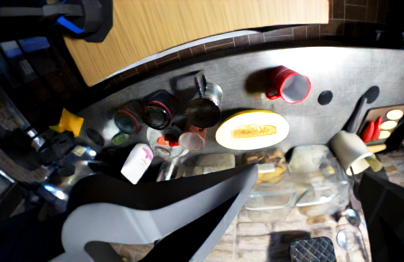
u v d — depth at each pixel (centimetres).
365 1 41.8
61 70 128.8
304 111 37.7
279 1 22.3
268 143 40.2
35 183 109.4
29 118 88.4
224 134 40.6
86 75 44.2
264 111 34.0
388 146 38.8
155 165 73.8
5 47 48.1
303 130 42.6
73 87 147.9
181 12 28.1
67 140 29.4
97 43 34.8
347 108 32.7
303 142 46.2
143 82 40.1
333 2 53.9
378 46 29.8
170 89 40.8
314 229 37.0
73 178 59.8
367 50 19.8
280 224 43.8
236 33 81.4
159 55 100.0
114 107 49.1
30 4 58.3
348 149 33.1
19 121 91.1
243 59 31.5
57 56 113.7
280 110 39.4
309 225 38.9
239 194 5.3
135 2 26.1
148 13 28.5
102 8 25.8
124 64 40.2
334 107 34.0
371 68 22.1
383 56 18.5
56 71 118.2
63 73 132.2
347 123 36.3
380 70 21.2
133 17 29.2
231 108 42.2
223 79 36.3
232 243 43.8
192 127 40.0
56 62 119.9
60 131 33.7
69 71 129.7
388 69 19.8
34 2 58.4
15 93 70.5
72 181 58.7
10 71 61.3
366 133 32.3
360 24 55.4
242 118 35.7
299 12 22.8
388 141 38.9
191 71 36.0
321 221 37.7
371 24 50.8
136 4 26.6
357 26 57.6
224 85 37.4
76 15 20.4
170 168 65.2
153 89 41.5
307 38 80.0
